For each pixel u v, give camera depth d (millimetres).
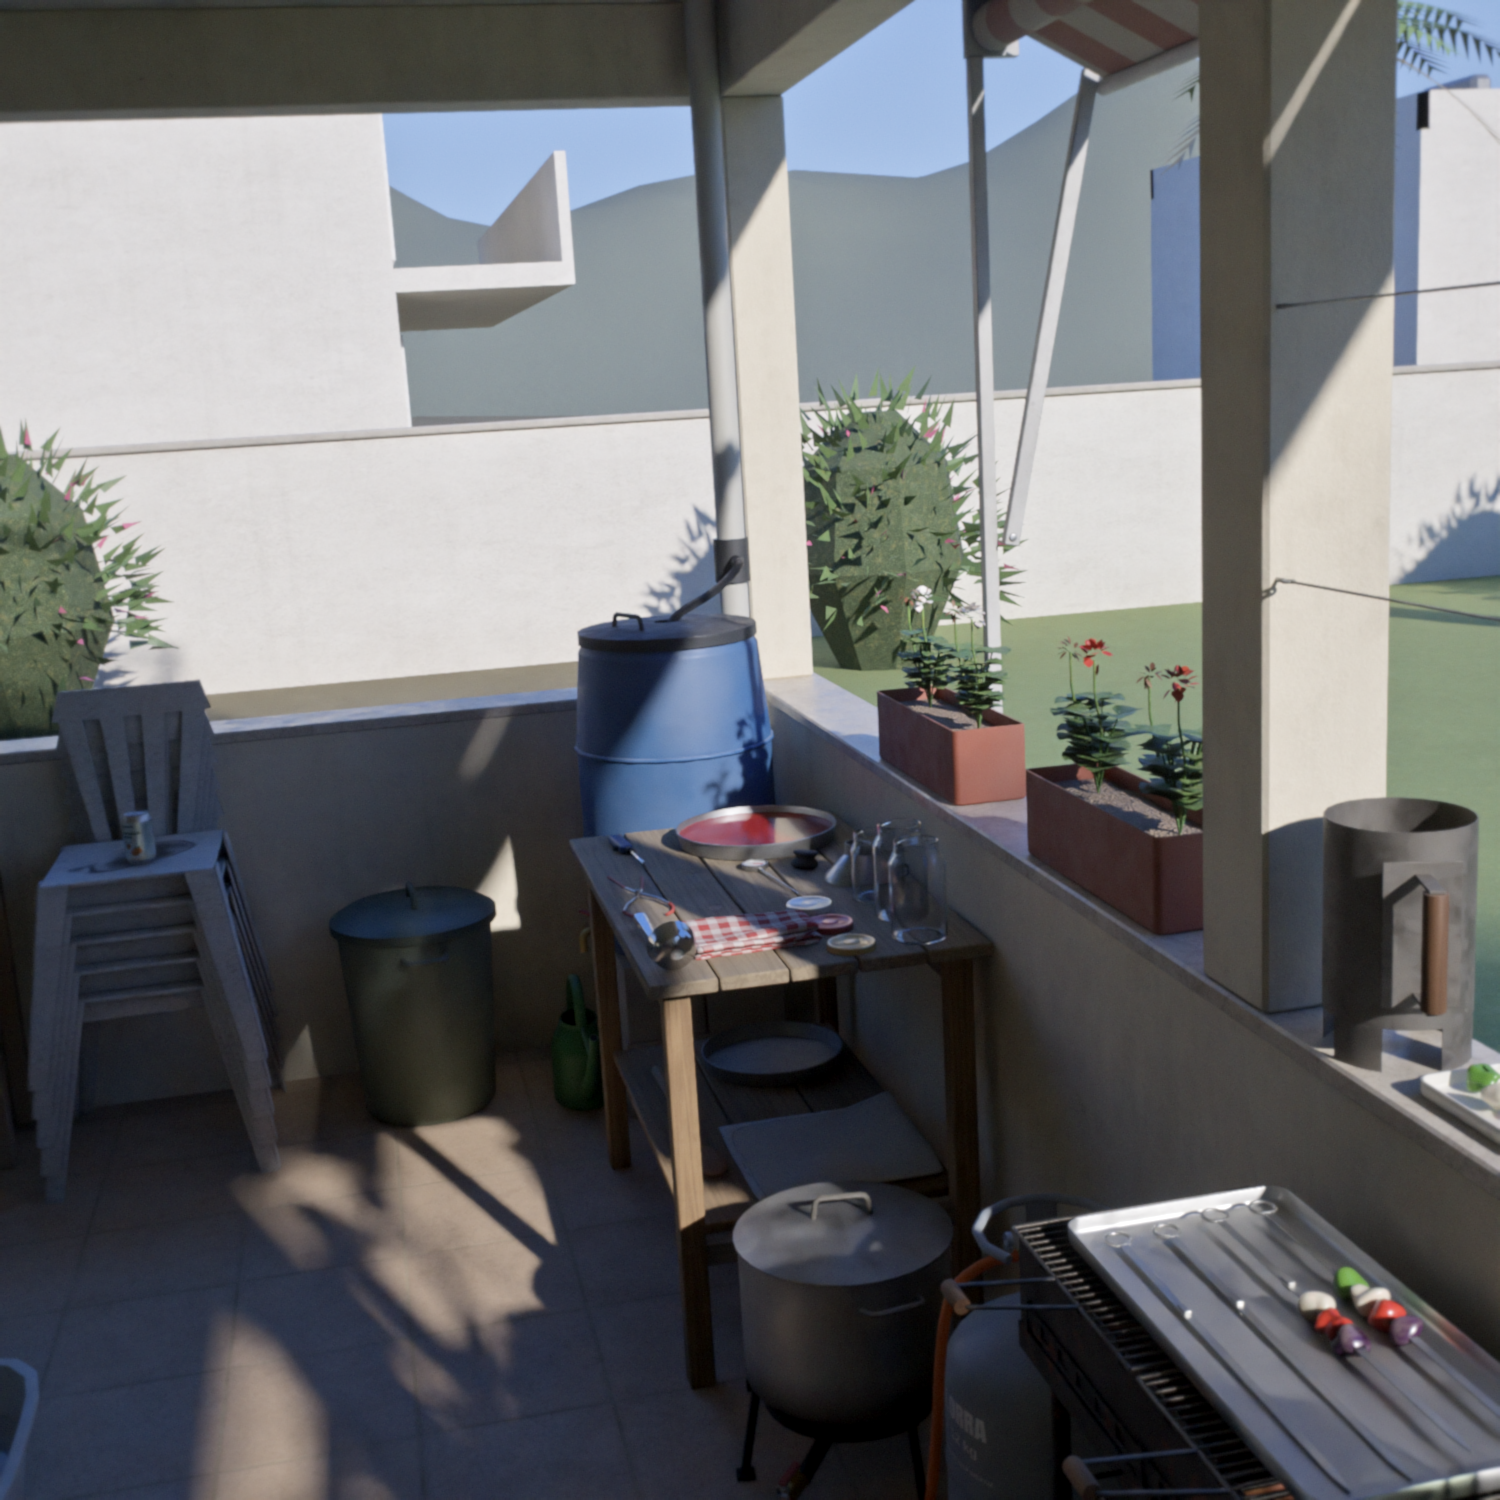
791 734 4319
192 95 4097
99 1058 4463
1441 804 1975
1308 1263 1822
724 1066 3758
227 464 11100
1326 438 1979
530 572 11652
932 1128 3487
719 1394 3044
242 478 11136
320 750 4443
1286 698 2028
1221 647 2112
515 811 4584
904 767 3477
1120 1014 2520
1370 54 1906
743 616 4291
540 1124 4216
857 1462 2831
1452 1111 1793
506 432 11449
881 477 10178
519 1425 2987
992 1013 3064
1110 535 12523
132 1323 3399
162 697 4296
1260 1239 1878
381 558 11420
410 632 11550
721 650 4050
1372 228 1944
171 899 3965
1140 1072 2472
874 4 3397
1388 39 1908
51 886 3881
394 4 4151
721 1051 3843
